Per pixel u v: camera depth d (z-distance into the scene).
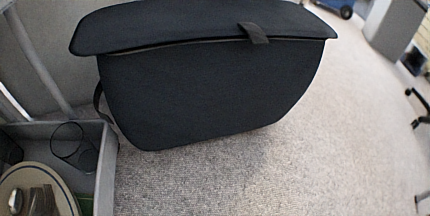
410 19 0.536
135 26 0.190
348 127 0.487
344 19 1.204
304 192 0.370
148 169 0.398
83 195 0.263
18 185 0.225
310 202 0.355
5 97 0.322
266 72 0.255
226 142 0.447
